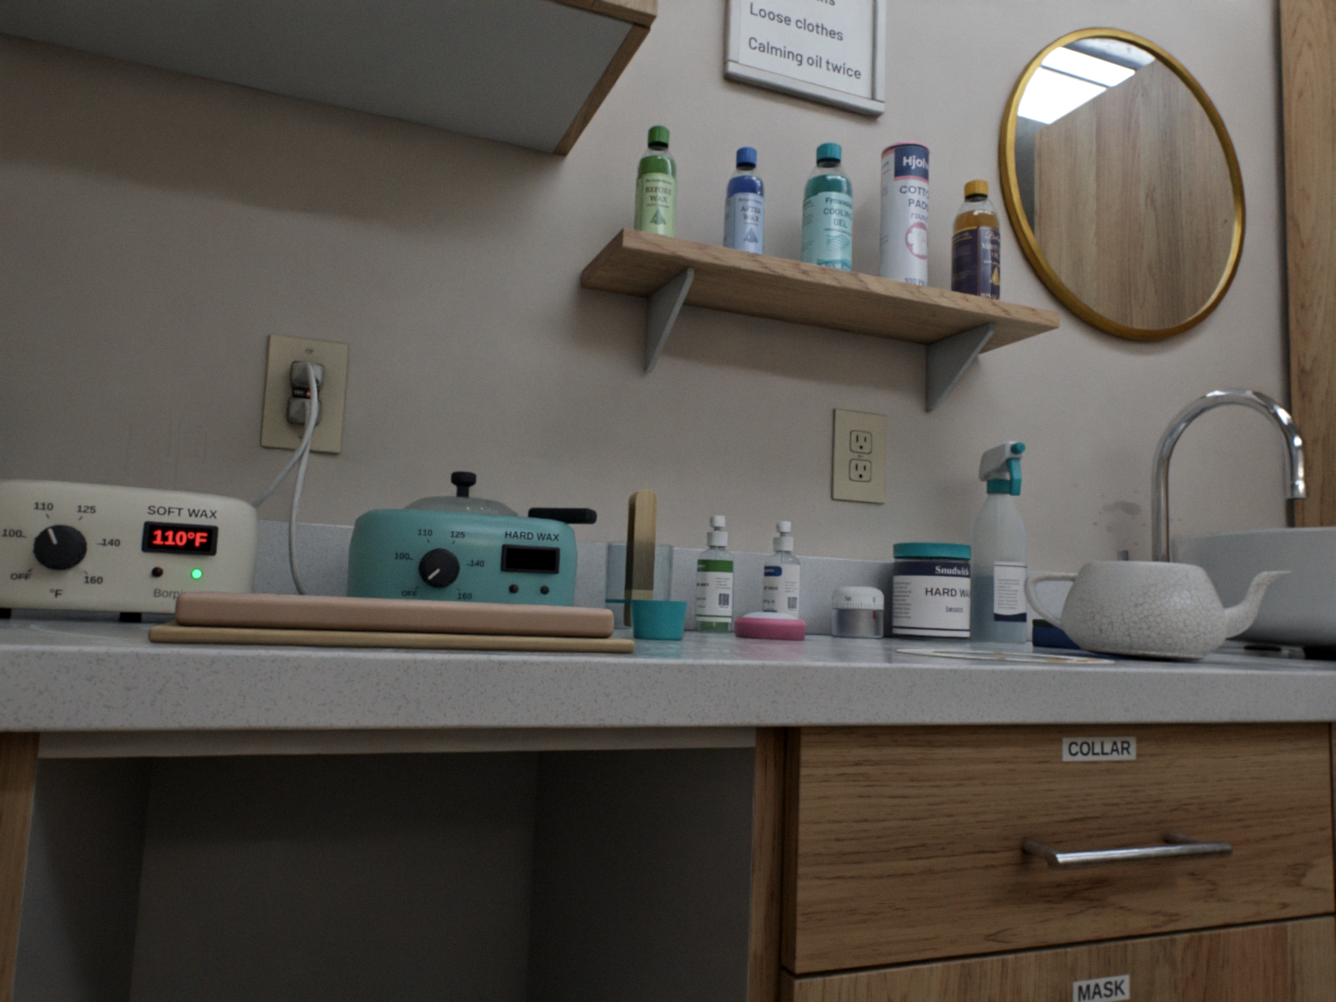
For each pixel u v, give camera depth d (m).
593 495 1.130
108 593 0.678
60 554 0.652
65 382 0.938
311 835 0.957
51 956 0.518
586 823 0.877
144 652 0.432
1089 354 1.439
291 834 0.950
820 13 1.302
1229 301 1.561
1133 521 1.444
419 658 0.476
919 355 1.323
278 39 0.932
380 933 0.973
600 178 1.168
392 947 0.976
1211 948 0.683
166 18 0.905
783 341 1.244
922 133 1.357
